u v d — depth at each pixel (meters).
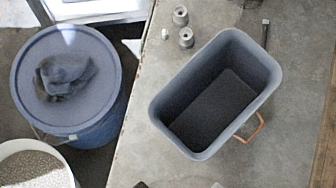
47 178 1.823
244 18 1.205
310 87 1.163
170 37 1.202
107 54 1.747
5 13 2.193
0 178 1.825
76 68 1.693
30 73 1.743
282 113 1.152
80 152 2.047
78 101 1.715
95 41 1.759
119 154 1.146
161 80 1.180
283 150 1.134
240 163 1.131
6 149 1.801
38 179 1.820
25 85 1.734
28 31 2.170
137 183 1.091
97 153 2.044
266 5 1.210
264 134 1.143
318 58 1.177
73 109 1.709
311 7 1.205
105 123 1.800
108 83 1.724
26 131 2.075
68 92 1.691
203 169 1.132
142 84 1.180
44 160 1.835
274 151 1.134
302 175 1.120
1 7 2.200
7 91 2.115
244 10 1.210
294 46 1.185
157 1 1.224
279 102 1.158
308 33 1.191
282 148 1.135
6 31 2.174
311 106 1.153
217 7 1.214
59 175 1.824
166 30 1.168
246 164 1.130
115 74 1.728
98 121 1.697
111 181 1.134
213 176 1.127
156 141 1.149
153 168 1.136
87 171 2.030
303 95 1.159
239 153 1.136
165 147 1.146
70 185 1.811
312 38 1.188
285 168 1.125
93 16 2.017
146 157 1.142
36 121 1.697
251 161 1.131
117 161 1.143
